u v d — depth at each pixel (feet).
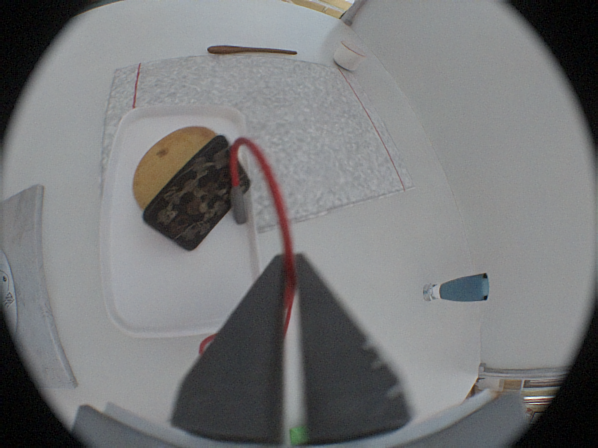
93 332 0.490
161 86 0.830
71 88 0.561
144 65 0.801
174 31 0.953
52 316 0.392
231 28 1.180
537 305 1.039
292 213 0.975
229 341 0.171
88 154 0.617
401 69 1.902
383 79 1.903
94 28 0.617
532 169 1.020
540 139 0.860
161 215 0.417
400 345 1.081
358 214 1.164
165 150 0.426
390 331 1.071
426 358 1.162
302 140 1.113
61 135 0.536
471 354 1.492
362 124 1.398
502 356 1.338
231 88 1.009
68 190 0.548
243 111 1.003
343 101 1.387
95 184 0.622
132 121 0.532
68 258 0.506
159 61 0.849
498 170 1.349
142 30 0.836
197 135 0.469
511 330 1.293
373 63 1.961
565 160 0.669
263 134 1.017
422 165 1.673
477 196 1.616
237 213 0.562
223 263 0.583
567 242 0.755
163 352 0.609
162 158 0.419
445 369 1.244
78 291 0.501
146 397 0.507
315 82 1.321
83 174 0.596
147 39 0.846
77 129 0.590
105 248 0.418
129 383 0.496
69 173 0.557
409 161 1.577
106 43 0.687
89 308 0.510
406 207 1.386
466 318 1.518
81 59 0.585
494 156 1.350
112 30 0.710
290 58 1.301
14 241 0.305
